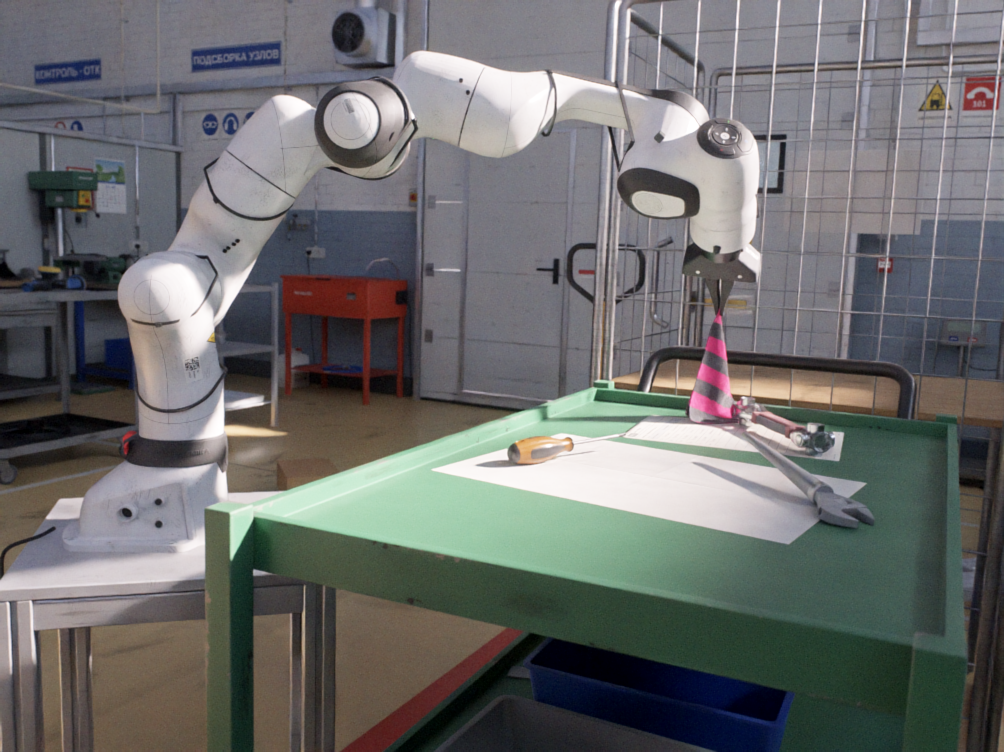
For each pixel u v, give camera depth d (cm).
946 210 543.3
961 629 60.7
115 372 723.0
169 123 817.7
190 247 124.6
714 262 131.4
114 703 233.7
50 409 622.8
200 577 111.3
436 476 104.7
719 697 121.5
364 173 120.4
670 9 593.7
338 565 77.1
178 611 111.1
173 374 119.6
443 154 682.4
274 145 117.6
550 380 660.7
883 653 58.8
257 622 287.1
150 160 793.2
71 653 142.6
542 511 92.1
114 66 849.3
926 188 547.1
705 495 100.4
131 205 780.2
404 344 731.4
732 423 144.8
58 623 107.6
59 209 690.3
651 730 106.6
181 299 112.9
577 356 649.1
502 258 668.6
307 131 119.0
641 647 66.0
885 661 58.8
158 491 121.0
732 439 131.8
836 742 119.3
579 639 68.1
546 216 649.0
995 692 158.9
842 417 146.0
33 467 466.7
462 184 677.4
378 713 233.9
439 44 674.3
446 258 690.4
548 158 643.8
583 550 80.5
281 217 123.3
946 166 540.9
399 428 601.4
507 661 138.4
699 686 122.7
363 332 748.8
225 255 124.7
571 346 650.4
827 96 555.2
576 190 636.6
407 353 731.0
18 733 108.6
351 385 759.9
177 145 815.9
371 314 675.3
